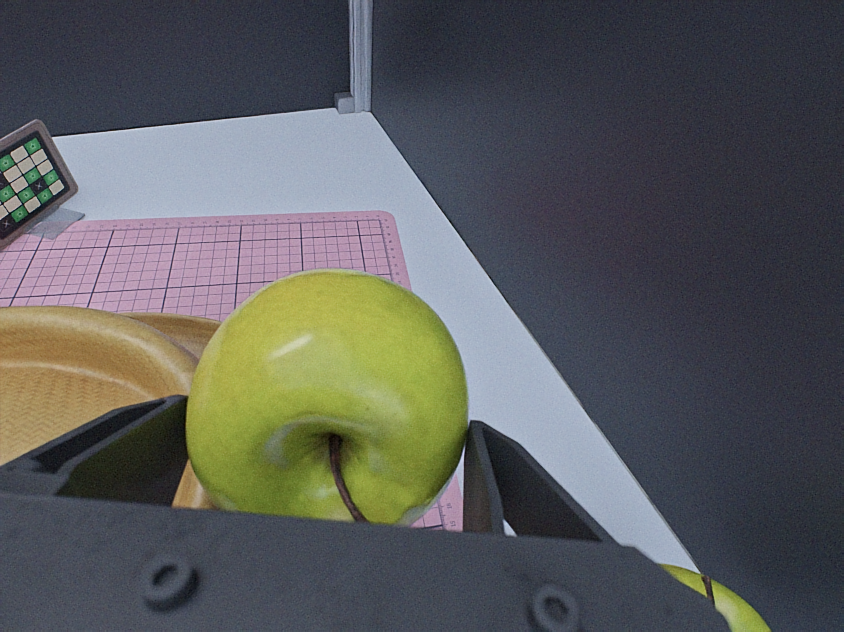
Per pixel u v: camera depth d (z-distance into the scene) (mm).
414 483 106
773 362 192
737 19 171
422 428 101
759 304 191
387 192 455
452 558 50
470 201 390
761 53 167
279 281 116
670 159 211
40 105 434
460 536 52
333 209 429
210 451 100
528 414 312
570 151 268
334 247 393
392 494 108
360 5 464
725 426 221
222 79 481
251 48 471
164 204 410
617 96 228
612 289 265
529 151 302
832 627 198
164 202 411
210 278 357
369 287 113
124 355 184
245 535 51
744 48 172
